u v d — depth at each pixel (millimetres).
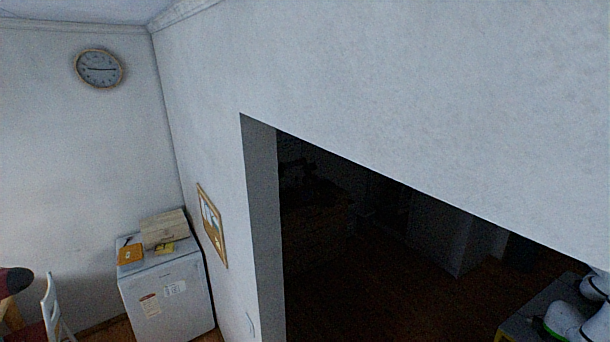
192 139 1573
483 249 3120
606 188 216
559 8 216
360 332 2444
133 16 1504
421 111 329
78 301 2365
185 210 2594
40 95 1829
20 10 1382
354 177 3669
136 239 2321
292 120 587
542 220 253
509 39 243
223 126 1014
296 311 2123
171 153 2363
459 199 313
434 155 327
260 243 1056
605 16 199
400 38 330
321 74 471
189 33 1127
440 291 2844
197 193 1839
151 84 2123
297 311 2123
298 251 2904
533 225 259
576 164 226
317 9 443
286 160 2996
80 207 2145
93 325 2498
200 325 2363
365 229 3761
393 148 376
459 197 313
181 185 2490
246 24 670
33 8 1306
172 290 2114
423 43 308
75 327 2424
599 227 224
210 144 1240
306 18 471
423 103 324
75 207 2128
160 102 2194
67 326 2388
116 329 2522
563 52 218
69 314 2364
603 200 219
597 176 218
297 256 2921
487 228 2979
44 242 2103
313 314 2616
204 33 962
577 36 211
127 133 2145
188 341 2396
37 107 1840
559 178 236
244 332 1532
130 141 2173
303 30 486
